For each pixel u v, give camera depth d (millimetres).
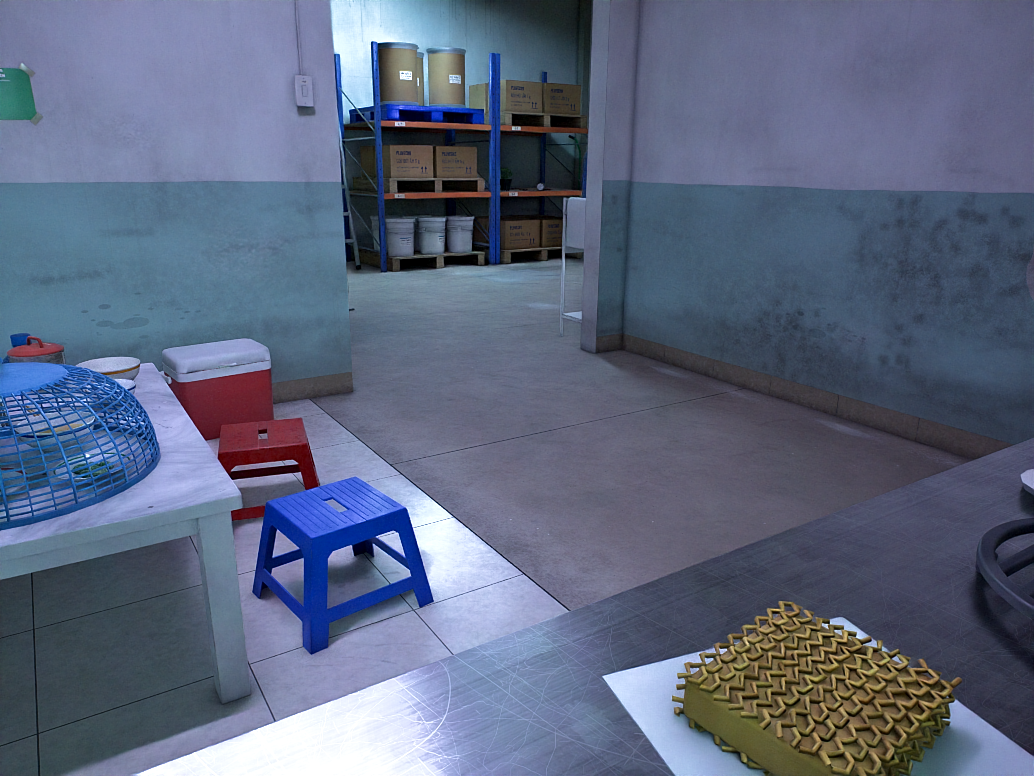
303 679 1606
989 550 456
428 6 8215
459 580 1991
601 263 4251
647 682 363
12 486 1272
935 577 460
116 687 1576
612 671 372
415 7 8141
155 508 1354
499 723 337
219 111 3007
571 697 354
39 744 1420
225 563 1453
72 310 2906
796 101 3255
